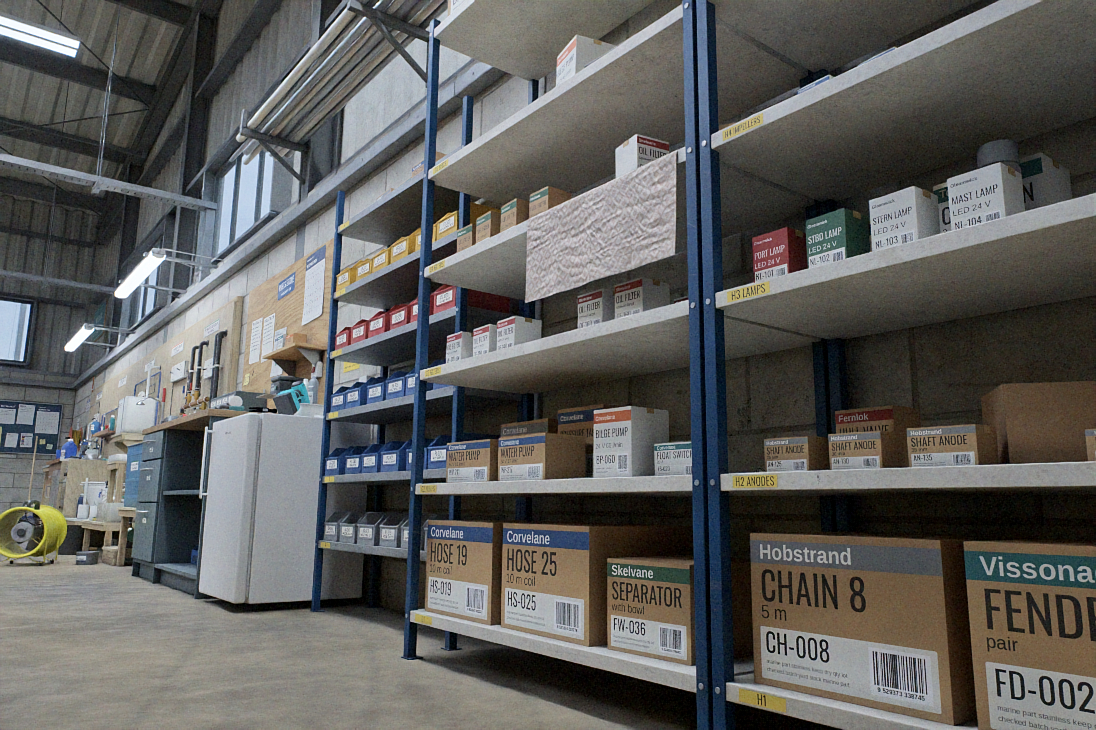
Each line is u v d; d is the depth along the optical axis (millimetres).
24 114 10685
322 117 4775
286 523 3503
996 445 1290
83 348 12913
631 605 1751
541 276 2067
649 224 1759
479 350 2426
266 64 6909
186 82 9549
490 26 2683
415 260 3076
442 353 3427
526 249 2304
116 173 12191
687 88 1721
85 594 3951
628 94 2098
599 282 2646
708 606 1518
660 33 1828
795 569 1422
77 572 5187
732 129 1608
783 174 1768
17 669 2163
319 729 1623
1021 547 1119
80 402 12061
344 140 5145
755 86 2050
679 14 1774
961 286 1413
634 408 1873
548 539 1981
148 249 9825
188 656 2380
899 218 1371
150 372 7495
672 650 1650
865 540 1325
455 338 2525
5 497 11846
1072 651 1056
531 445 2183
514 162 2520
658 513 2315
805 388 1967
